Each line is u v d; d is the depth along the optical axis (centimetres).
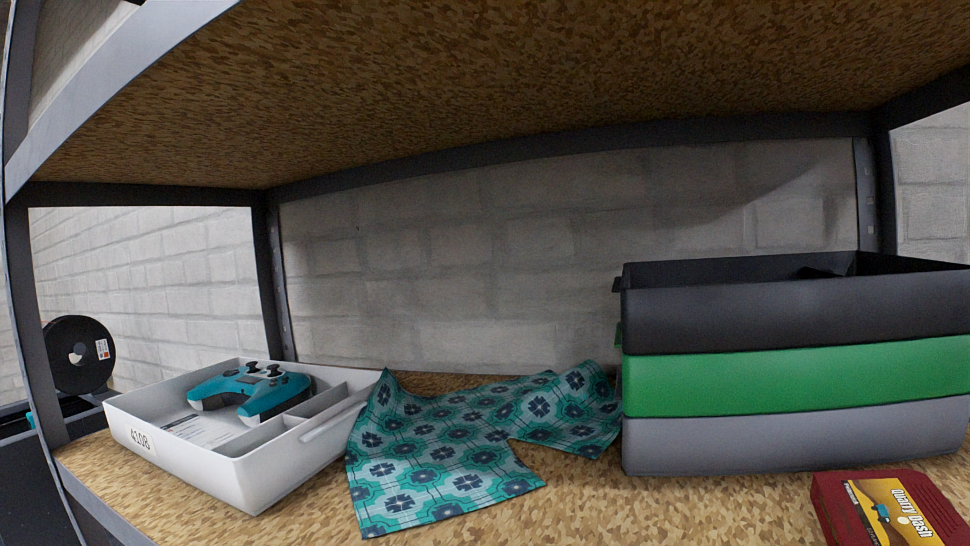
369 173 60.8
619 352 52.8
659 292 26.9
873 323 22.0
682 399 27.1
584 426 38.7
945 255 36.4
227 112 29.5
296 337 71.3
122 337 100.4
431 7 19.7
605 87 34.8
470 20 21.6
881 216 38.9
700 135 45.4
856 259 38.5
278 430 36.6
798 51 24.5
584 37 24.6
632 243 50.7
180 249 82.1
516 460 33.7
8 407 63.6
